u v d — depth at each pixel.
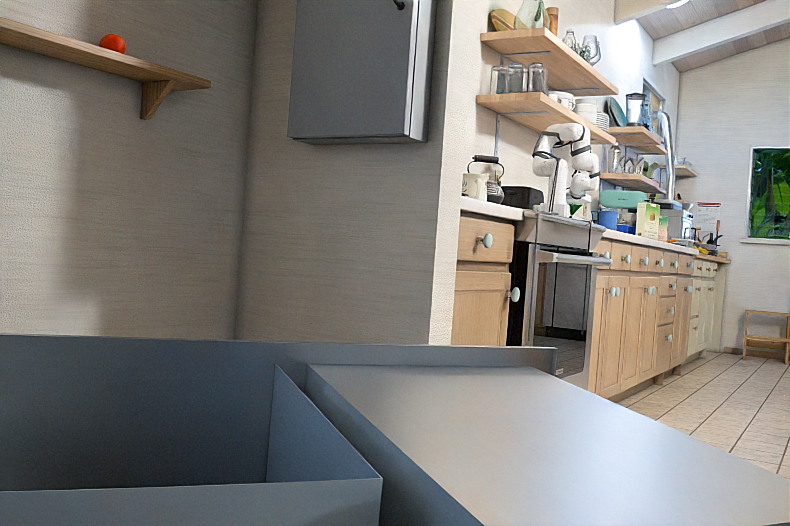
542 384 1.136
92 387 1.019
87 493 0.590
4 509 0.568
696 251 5.215
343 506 0.671
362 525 0.680
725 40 6.083
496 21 3.569
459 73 1.871
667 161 6.541
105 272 1.778
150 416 1.051
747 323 6.721
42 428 1.001
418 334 1.845
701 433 3.447
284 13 2.103
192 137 1.982
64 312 1.689
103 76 1.733
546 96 3.418
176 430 1.067
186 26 1.935
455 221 1.906
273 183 2.106
